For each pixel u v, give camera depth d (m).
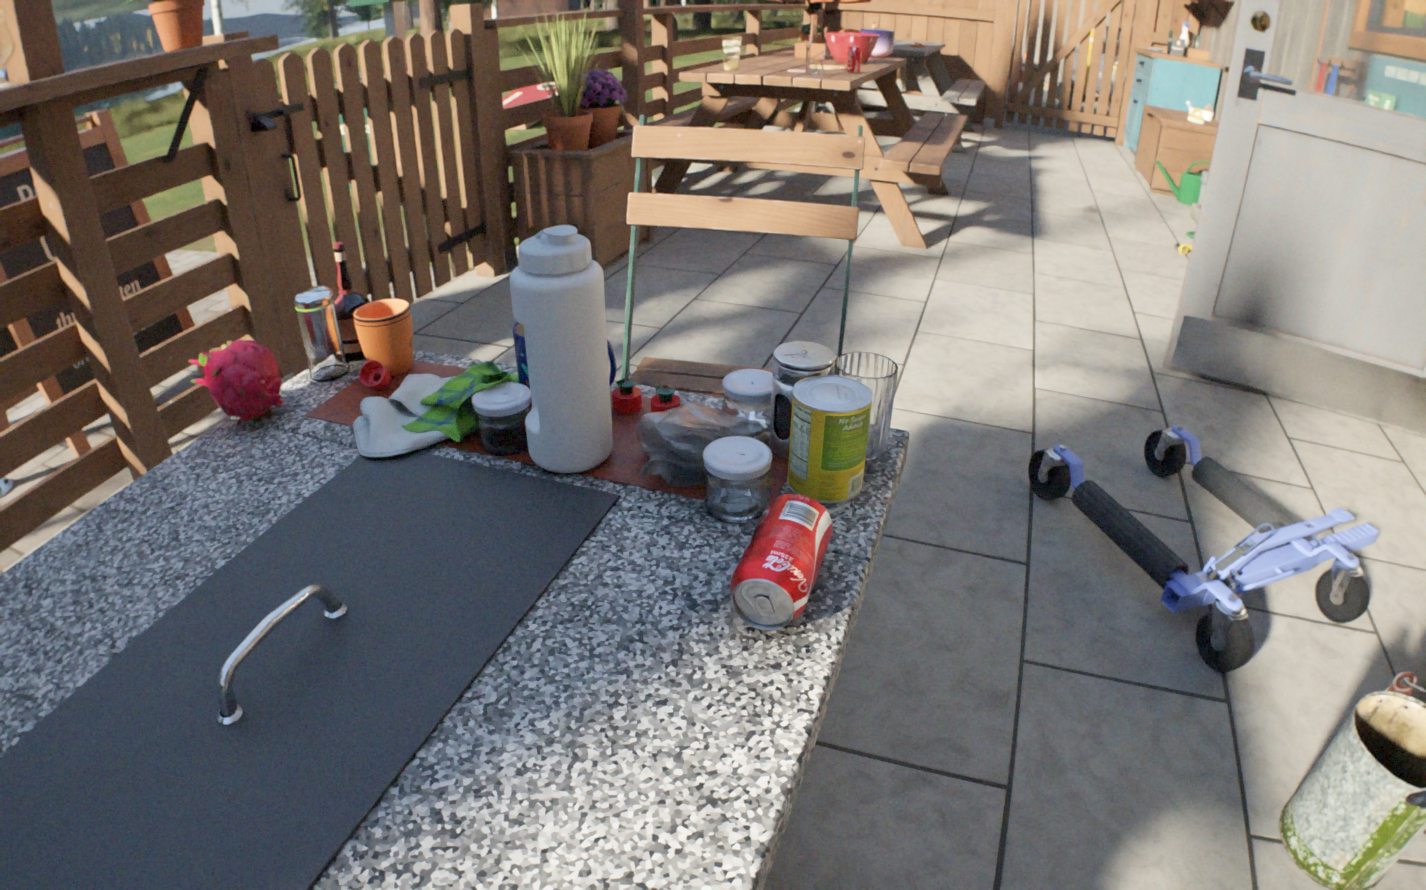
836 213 1.330
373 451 0.857
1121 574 1.656
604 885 0.458
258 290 2.120
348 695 0.575
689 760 0.539
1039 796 1.196
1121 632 1.505
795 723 0.567
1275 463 2.047
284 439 0.906
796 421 0.774
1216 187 2.200
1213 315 2.390
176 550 0.724
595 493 0.805
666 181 3.859
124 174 1.651
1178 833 1.114
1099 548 1.735
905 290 3.117
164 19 1.499
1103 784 1.206
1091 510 1.692
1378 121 1.860
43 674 0.574
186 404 1.988
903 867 1.103
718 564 0.719
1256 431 2.203
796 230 1.350
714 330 2.750
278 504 0.793
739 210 1.363
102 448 1.757
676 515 0.781
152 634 0.618
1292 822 1.062
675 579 0.701
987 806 1.186
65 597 0.658
